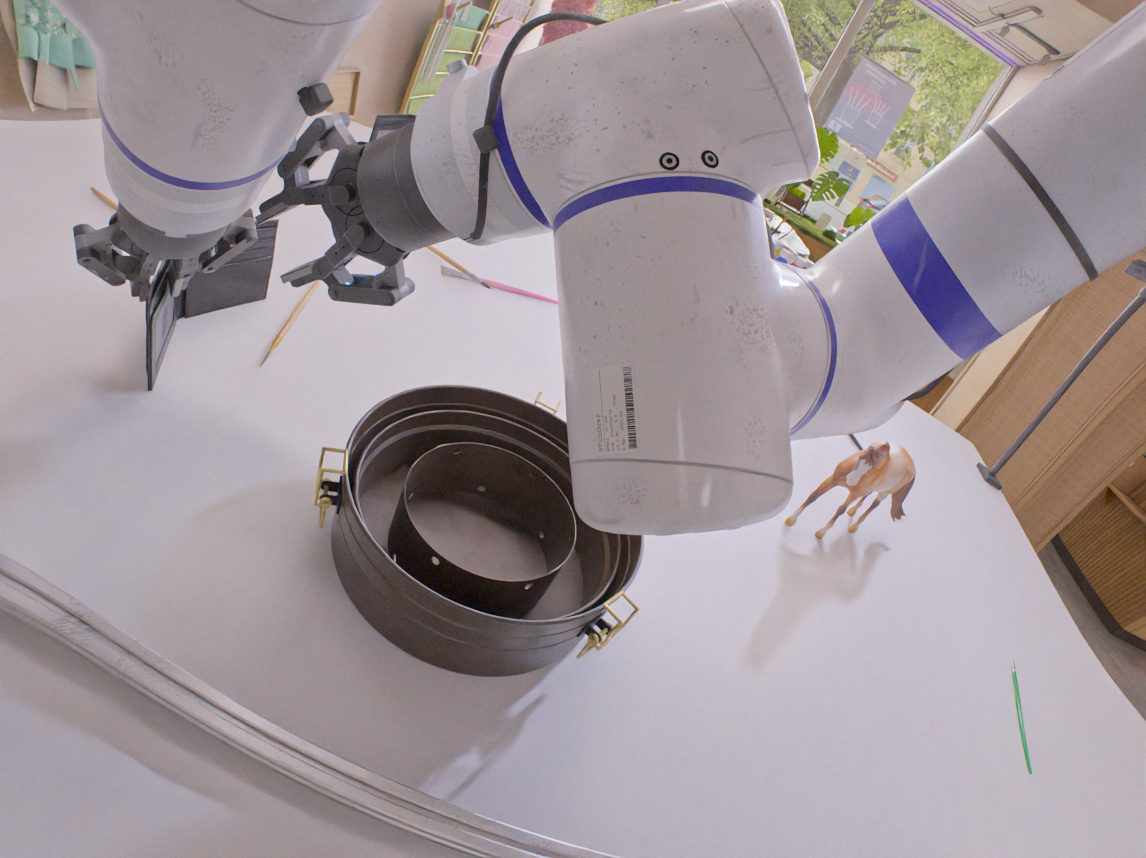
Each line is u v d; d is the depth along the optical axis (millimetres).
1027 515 2438
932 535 795
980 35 3914
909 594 644
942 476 1008
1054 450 1947
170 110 177
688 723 393
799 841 339
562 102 242
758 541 600
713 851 316
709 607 495
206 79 166
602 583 410
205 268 382
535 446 490
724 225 226
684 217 222
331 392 503
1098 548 3208
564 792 318
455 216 297
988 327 257
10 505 283
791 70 204
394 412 429
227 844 218
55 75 979
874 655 530
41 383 356
